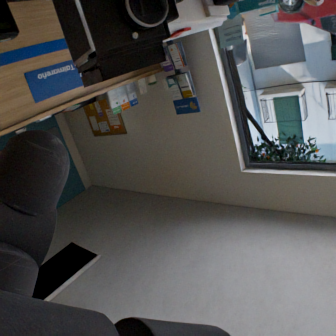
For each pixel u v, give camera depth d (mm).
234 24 1765
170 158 3177
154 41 222
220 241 2415
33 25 1644
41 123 4002
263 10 1661
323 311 1455
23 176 79
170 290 2047
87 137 4126
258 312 1622
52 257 2879
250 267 2012
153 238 2769
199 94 2527
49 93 1762
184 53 2193
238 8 1488
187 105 2413
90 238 3113
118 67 214
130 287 2198
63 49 1822
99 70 209
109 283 2312
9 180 78
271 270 1912
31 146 83
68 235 3320
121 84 2162
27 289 74
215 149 2706
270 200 2555
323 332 1338
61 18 235
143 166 3569
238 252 2210
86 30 194
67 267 2636
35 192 81
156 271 2298
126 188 4078
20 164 80
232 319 1639
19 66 1598
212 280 2016
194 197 3224
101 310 2031
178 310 1842
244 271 1995
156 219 3094
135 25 207
